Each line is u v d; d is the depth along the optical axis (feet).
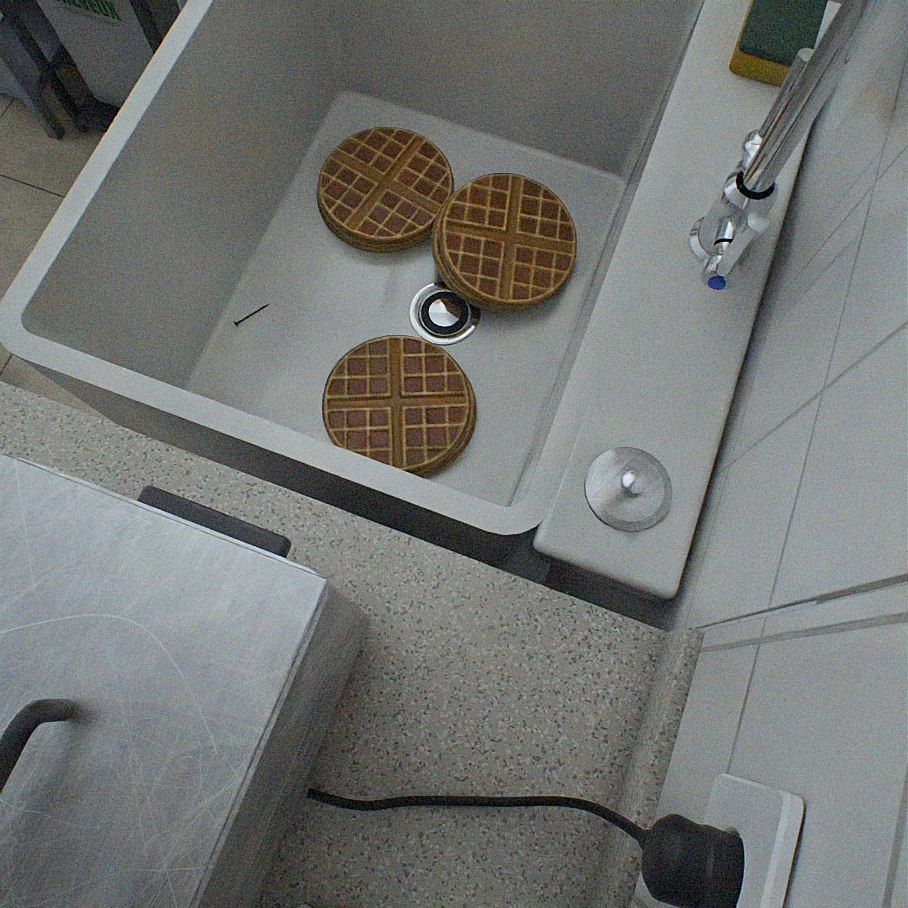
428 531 2.286
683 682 1.590
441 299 3.195
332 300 3.199
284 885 1.616
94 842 1.034
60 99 5.396
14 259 5.391
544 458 1.973
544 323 3.178
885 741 0.838
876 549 1.013
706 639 1.588
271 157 3.115
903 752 0.800
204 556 1.151
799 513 1.329
